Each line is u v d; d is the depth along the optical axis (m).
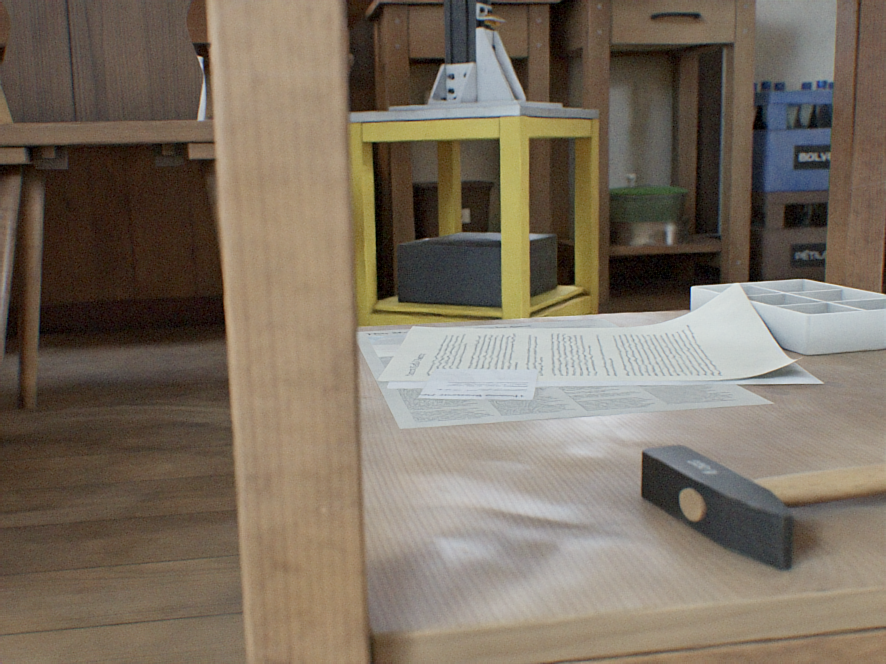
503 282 1.631
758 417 0.621
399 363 0.793
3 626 0.929
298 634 0.338
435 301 1.761
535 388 0.707
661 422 0.615
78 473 1.370
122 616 0.943
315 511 0.331
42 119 1.338
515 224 1.605
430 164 2.966
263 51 0.304
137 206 2.441
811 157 2.827
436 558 0.420
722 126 3.091
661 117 3.055
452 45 1.777
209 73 2.781
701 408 0.644
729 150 2.689
